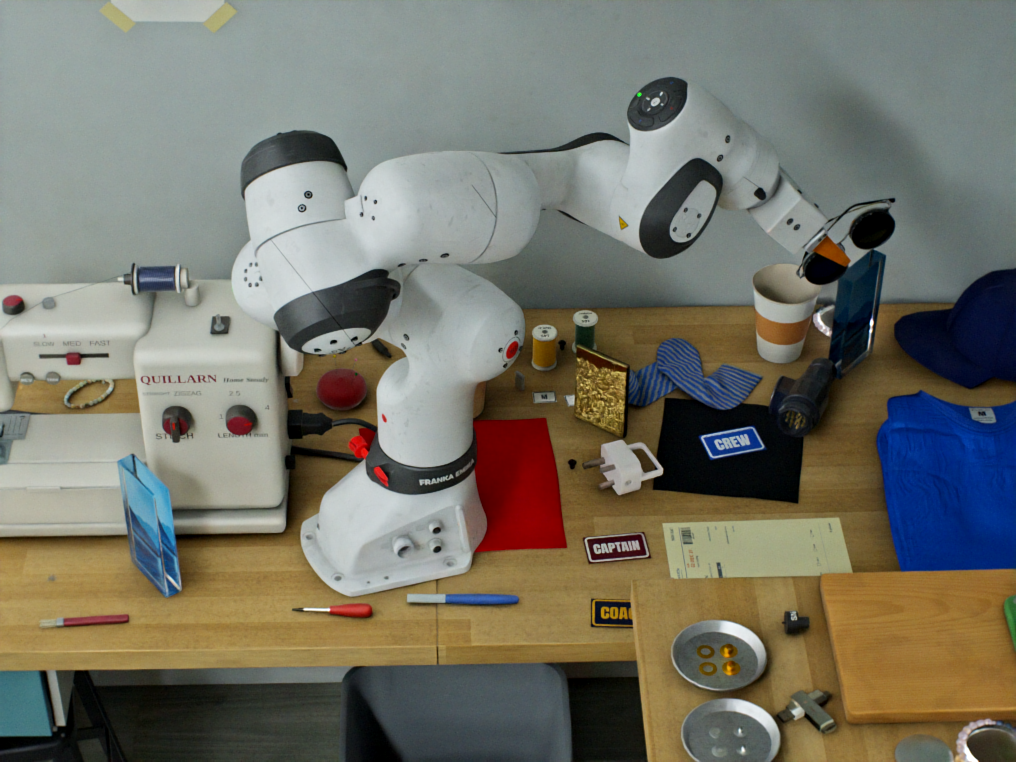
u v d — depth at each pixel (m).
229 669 3.348
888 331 2.858
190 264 2.863
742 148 2.222
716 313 2.889
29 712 2.484
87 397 2.750
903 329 2.813
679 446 2.672
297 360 2.443
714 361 2.808
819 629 2.216
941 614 2.207
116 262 2.857
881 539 2.540
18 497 2.488
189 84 2.687
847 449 2.669
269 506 2.527
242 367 2.390
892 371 2.791
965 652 2.164
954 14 2.650
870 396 2.751
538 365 2.791
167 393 2.411
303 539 2.526
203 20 2.628
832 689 2.150
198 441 2.457
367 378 2.780
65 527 2.522
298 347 2.008
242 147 2.748
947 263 2.893
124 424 2.564
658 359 2.802
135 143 2.740
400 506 2.448
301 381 2.775
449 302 2.273
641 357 2.814
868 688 2.126
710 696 2.143
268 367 2.397
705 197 2.191
